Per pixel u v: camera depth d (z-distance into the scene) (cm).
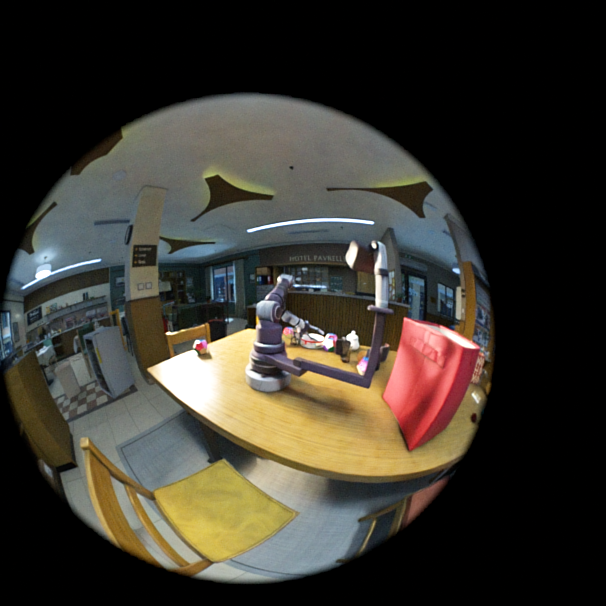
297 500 46.0
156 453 78.1
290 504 44.0
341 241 344.1
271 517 19.9
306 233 345.7
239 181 133.5
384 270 18.1
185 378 57.9
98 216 88.8
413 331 22.2
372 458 16.7
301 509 38.3
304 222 274.7
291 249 454.4
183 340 116.0
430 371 13.9
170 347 107.5
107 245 210.6
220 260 639.6
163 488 27.4
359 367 50.7
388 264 224.4
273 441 29.5
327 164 64.5
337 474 17.6
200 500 26.1
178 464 73.4
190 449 89.4
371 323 202.0
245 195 167.4
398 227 128.2
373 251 19.1
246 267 576.5
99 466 10.9
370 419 28.4
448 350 8.1
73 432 49.3
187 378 58.0
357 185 82.3
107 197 62.0
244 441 30.5
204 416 38.3
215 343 99.5
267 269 494.5
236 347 91.2
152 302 162.9
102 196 51.9
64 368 90.7
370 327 204.7
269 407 41.6
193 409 41.0
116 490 27.7
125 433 87.5
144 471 57.7
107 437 73.1
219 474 38.8
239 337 110.5
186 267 664.1
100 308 339.4
